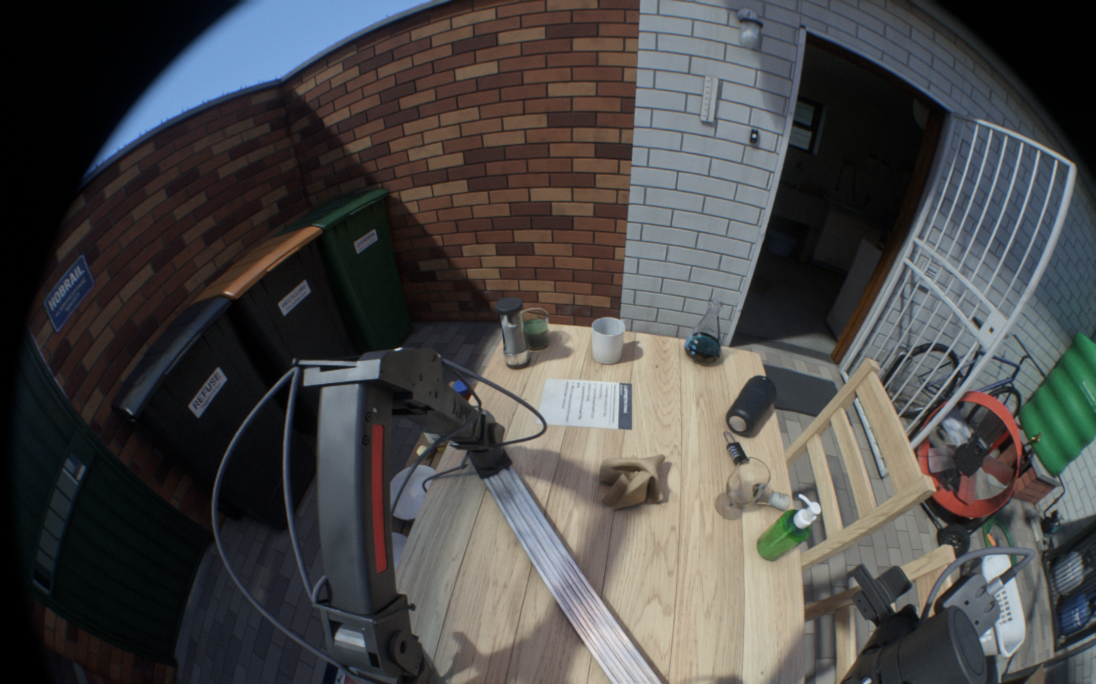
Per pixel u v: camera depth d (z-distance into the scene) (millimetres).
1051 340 872
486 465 634
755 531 609
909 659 127
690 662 482
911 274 1252
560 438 726
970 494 1141
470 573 562
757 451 715
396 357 239
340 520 224
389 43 603
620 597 545
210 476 832
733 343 2118
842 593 626
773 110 854
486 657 484
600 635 491
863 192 2487
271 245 958
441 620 513
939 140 569
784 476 679
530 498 623
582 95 977
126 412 407
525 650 493
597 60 814
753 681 457
